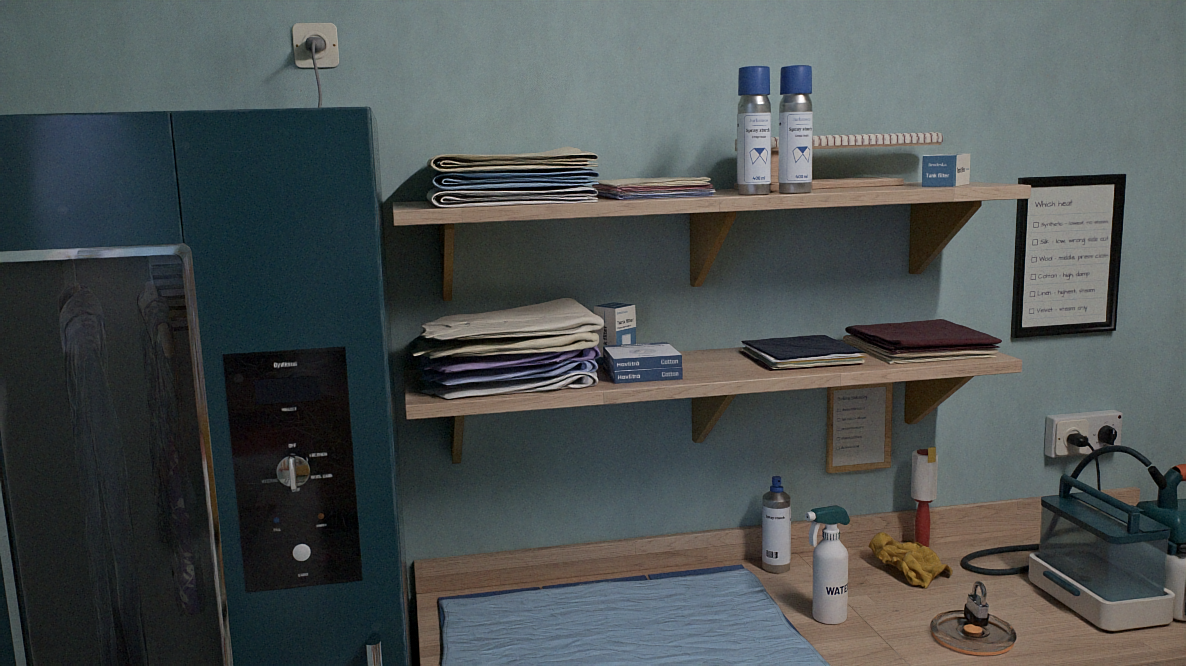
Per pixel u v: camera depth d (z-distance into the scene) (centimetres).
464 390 182.5
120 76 186.8
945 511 233.7
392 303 203.4
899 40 213.8
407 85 196.6
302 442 138.8
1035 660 179.0
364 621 145.1
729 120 209.9
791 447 225.6
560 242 207.7
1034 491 239.6
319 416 138.6
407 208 176.2
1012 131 222.3
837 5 209.9
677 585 211.5
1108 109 225.8
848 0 210.2
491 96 200.0
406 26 194.7
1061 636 187.2
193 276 132.4
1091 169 227.6
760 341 211.2
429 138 199.2
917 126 217.9
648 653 183.9
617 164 207.1
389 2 193.3
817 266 219.3
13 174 126.3
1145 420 242.0
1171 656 178.9
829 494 229.5
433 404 178.1
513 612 201.6
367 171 134.3
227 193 131.5
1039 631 189.3
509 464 214.0
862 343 211.9
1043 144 224.3
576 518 219.0
